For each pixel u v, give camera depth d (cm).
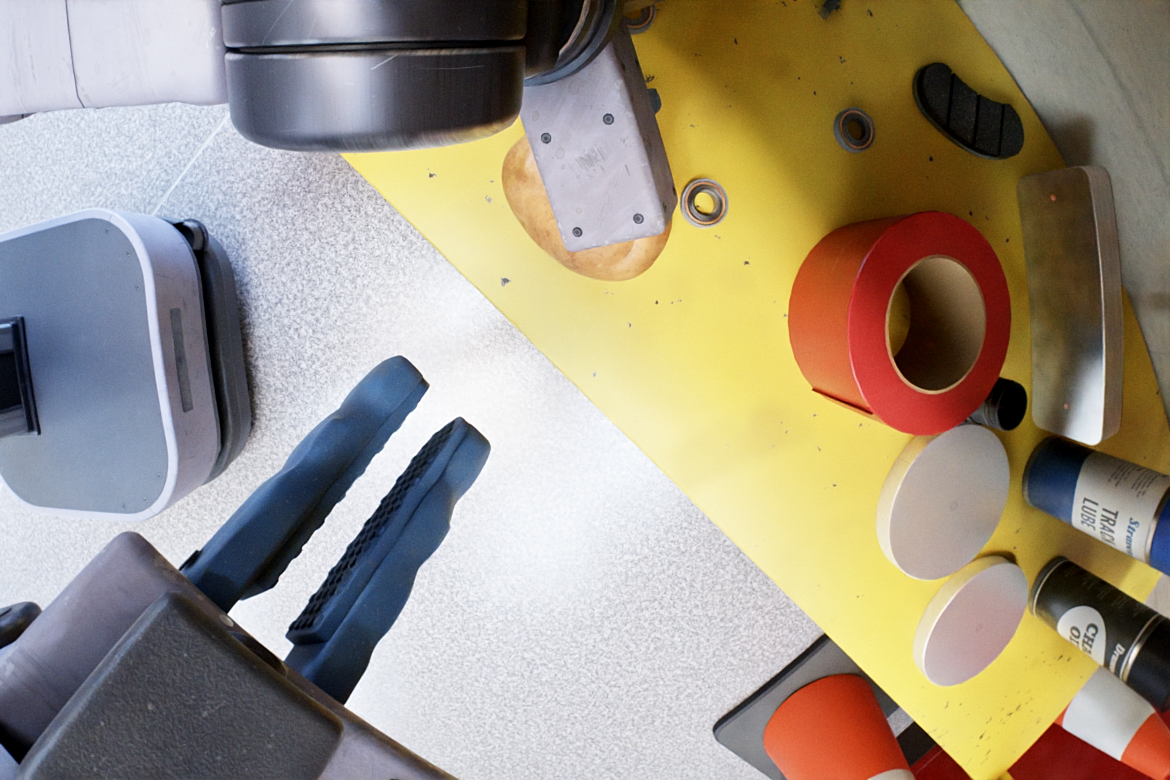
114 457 62.5
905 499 33.2
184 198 84.4
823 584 35.7
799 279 32.7
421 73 9.0
